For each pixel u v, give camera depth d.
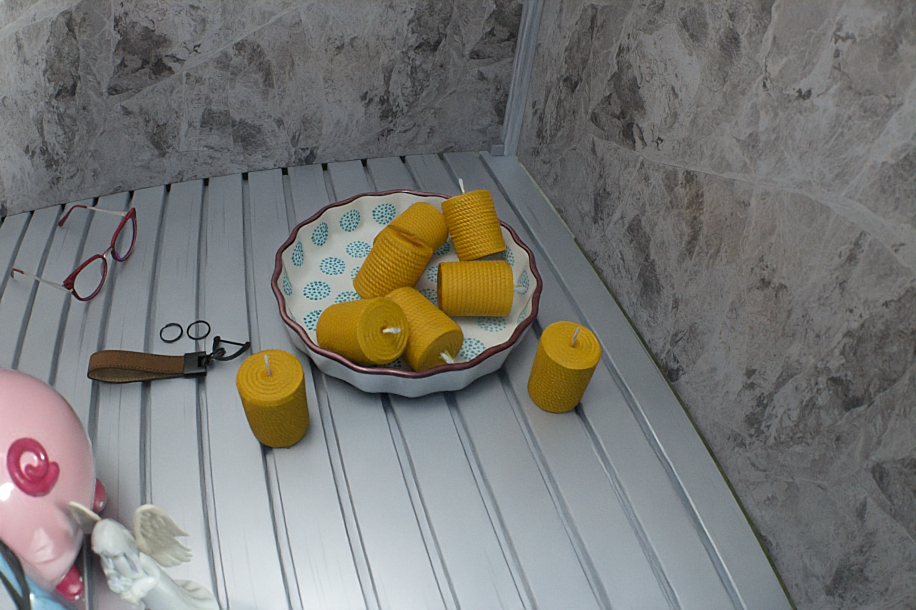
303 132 0.728
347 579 0.385
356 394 0.507
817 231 0.350
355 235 0.647
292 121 0.712
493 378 0.536
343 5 0.621
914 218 0.264
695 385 0.514
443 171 0.781
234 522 0.404
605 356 0.576
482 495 0.461
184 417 0.465
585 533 0.430
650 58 0.498
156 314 0.545
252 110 0.682
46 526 0.268
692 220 0.489
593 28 0.578
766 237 0.403
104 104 0.597
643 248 0.571
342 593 0.377
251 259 0.636
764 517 0.425
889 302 0.293
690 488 0.465
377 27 0.655
